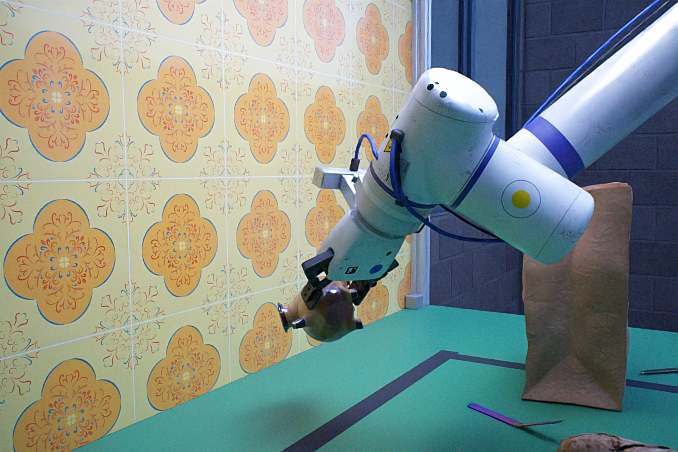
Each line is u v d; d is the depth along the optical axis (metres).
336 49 1.424
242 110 1.163
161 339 1.019
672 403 1.048
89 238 0.897
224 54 1.116
